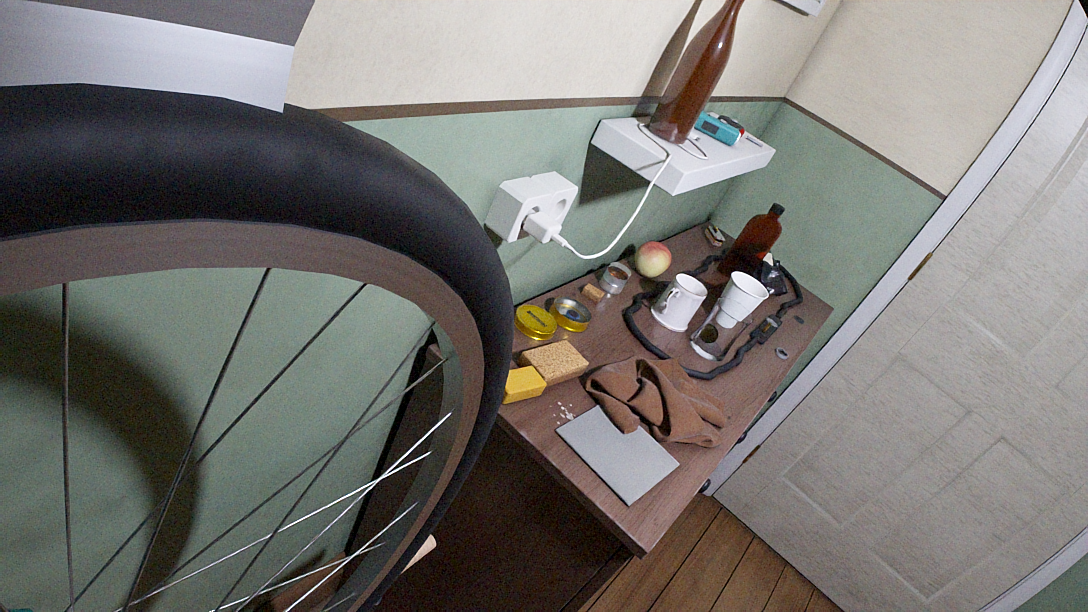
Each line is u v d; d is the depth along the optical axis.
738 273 1.306
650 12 0.826
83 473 0.605
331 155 0.180
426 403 1.027
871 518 1.807
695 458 0.970
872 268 1.619
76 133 0.122
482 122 0.716
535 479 0.908
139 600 0.348
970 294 1.474
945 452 1.612
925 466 1.659
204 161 0.146
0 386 0.468
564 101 0.817
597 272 1.334
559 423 0.928
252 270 0.601
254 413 0.766
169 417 0.651
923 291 1.546
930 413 1.618
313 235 0.200
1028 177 1.303
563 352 1.018
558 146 0.887
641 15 0.815
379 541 0.568
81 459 0.591
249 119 0.155
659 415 0.977
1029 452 1.456
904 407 1.662
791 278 1.674
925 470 1.662
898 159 1.497
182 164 0.142
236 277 0.591
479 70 0.652
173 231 0.159
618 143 0.915
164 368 0.598
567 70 0.775
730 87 1.261
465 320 0.333
